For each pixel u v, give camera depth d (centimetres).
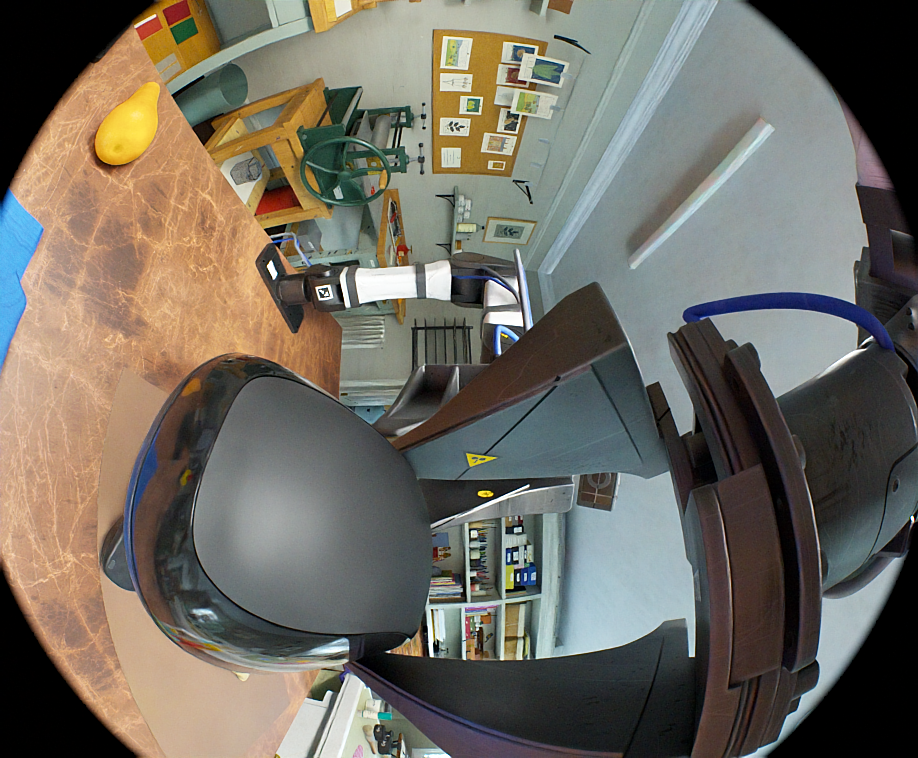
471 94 99.1
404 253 213.4
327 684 53.9
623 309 158.9
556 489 16.2
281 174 123.5
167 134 12.7
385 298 49.1
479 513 13.8
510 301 39.9
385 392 282.3
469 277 46.1
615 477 17.8
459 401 6.8
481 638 208.7
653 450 8.1
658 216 111.1
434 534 216.6
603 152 129.1
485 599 202.9
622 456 8.0
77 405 9.9
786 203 37.3
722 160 56.2
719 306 6.5
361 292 47.3
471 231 205.7
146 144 8.8
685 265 100.9
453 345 263.5
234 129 76.5
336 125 73.3
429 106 107.2
